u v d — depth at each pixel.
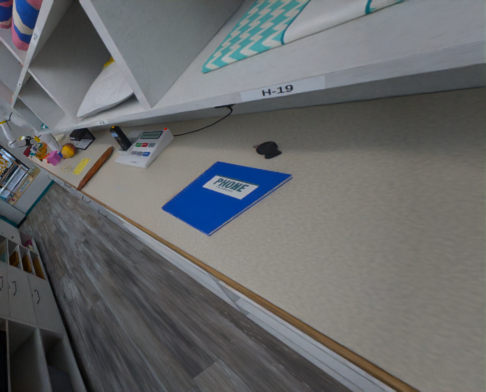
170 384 0.857
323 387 0.589
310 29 0.174
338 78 0.150
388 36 0.134
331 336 0.231
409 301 0.207
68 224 2.308
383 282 0.224
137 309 1.145
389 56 0.128
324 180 0.307
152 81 0.306
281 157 0.369
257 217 0.348
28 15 0.340
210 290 0.859
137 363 0.997
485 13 0.107
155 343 0.984
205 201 0.427
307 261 0.276
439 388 0.176
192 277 0.939
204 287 0.953
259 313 0.578
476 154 0.223
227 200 0.393
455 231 0.208
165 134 0.608
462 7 0.115
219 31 0.297
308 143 0.349
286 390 0.634
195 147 0.541
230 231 0.368
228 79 0.229
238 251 0.342
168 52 0.293
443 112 0.255
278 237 0.312
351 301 0.233
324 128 0.343
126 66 0.287
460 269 0.196
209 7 0.280
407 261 0.220
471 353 0.174
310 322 0.247
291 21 0.186
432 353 0.186
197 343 0.862
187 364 0.850
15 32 0.412
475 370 0.170
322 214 0.289
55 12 0.353
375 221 0.250
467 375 0.171
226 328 0.817
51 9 0.301
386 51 0.131
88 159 1.068
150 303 1.107
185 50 0.299
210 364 0.797
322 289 0.253
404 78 0.280
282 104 0.411
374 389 0.401
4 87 1.100
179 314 0.972
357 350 0.214
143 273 1.238
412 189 0.242
